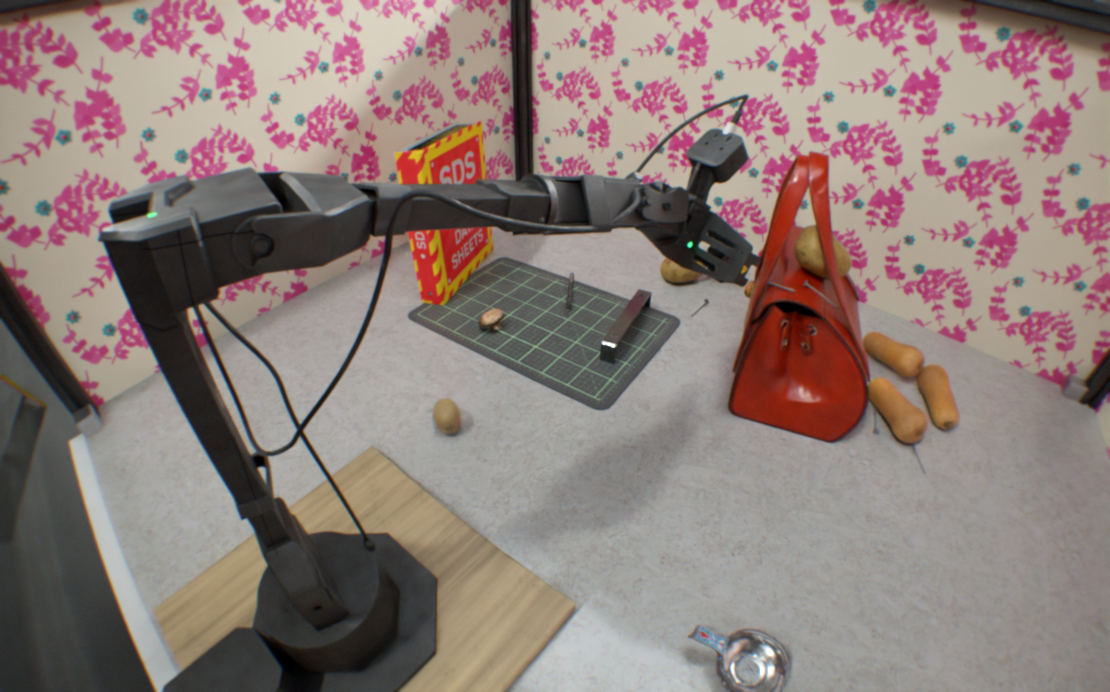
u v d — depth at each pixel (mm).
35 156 489
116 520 519
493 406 732
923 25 650
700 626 429
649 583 508
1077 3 464
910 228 846
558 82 1188
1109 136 537
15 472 1387
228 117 712
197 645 397
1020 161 653
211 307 278
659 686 416
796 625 458
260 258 198
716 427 700
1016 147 648
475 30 1055
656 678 422
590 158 1257
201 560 493
